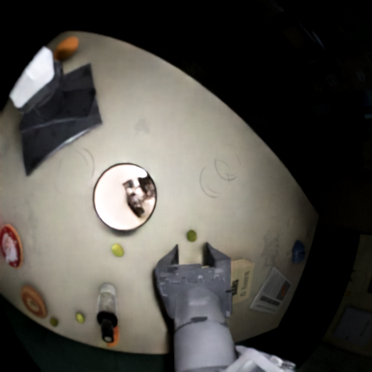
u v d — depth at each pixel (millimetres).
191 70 945
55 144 130
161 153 276
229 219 396
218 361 70
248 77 1130
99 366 240
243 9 562
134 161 246
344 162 1719
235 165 392
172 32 699
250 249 457
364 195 1365
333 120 2034
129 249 254
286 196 557
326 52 487
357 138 1579
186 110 293
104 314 142
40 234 130
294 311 1525
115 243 237
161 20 551
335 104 1680
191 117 303
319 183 1988
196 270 166
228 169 379
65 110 120
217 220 373
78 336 151
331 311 1178
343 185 1659
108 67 155
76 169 177
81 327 165
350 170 1612
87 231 201
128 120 223
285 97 1843
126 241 250
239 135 391
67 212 173
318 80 1240
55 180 150
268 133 1596
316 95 1501
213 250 224
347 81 961
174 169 297
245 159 412
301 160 2146
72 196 178
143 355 489
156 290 290
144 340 265
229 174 383
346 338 769
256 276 493
